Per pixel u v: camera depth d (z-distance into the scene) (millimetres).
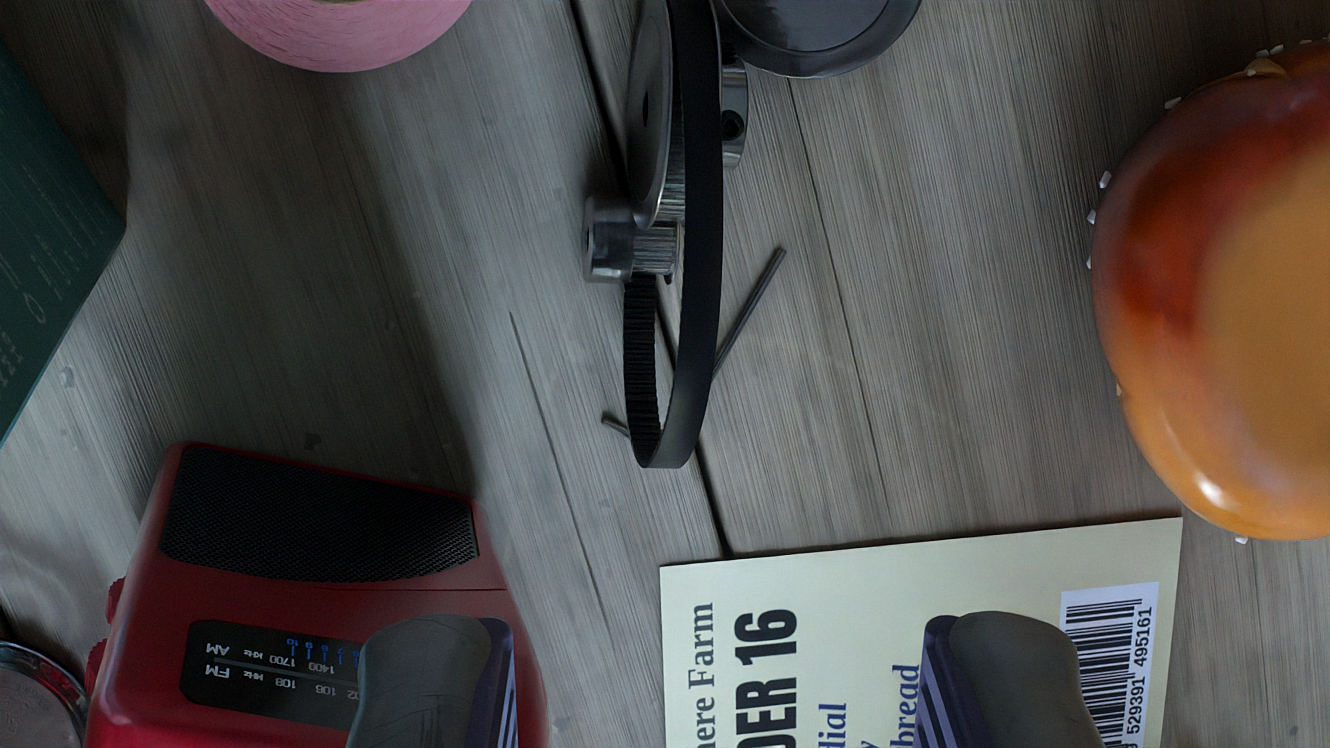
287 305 311
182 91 292
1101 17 313
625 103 306
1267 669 380
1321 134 276
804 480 342
